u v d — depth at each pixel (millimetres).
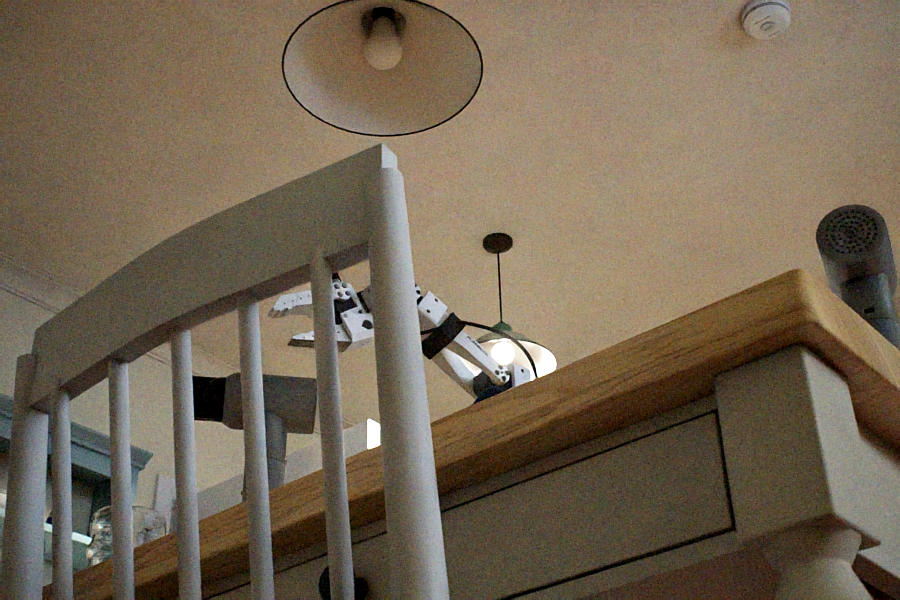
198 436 4359
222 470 4386
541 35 3171
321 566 1019
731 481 771
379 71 2039
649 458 844
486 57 3233
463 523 933
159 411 4266
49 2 3046
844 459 760
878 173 3666
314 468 3767
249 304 852
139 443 4148
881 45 3225
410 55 2021
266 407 1418
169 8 3070
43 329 1019
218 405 1416
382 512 987
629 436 866
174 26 3120
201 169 3590
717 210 3801
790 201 3771
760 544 752
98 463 3727
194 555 822
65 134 3452
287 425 1429
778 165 3626
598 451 879
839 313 798
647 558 815
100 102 3347
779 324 772
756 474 761
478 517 926
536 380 890
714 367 805
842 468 752
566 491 880
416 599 688
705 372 810
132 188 3657
